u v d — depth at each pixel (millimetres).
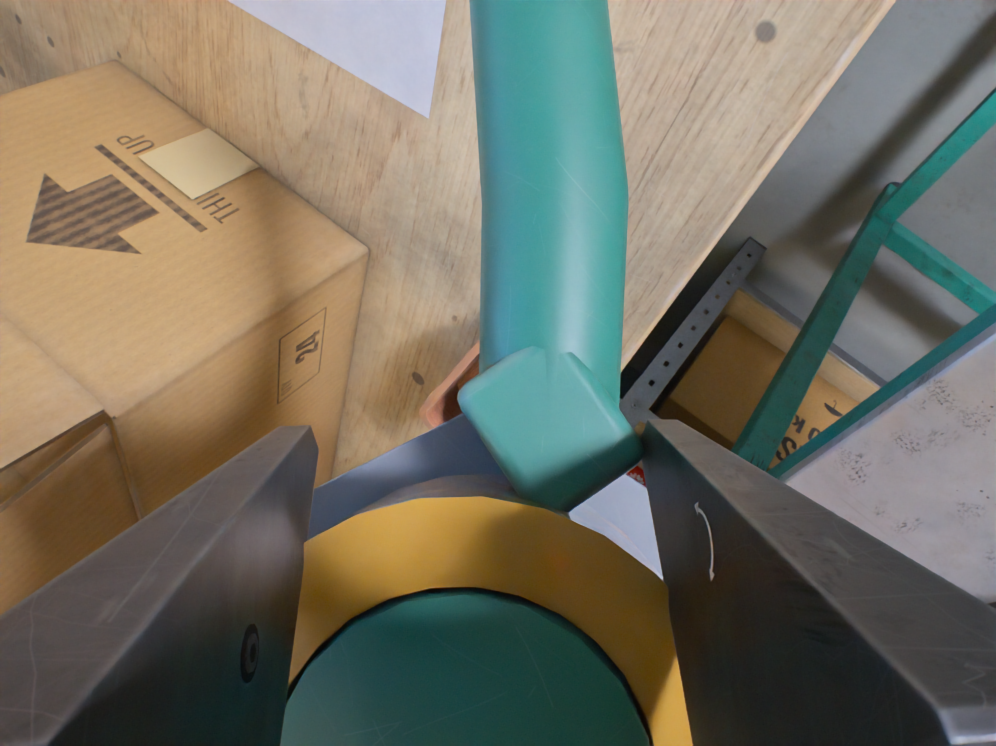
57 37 512
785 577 85
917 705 60
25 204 386
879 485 428
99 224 392
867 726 67
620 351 161
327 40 362
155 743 72
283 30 376
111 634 69
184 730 79
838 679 73
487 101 158
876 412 410
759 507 101
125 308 364
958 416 375
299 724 135
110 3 451
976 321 379
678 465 128
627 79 282
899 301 1178
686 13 255
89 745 59
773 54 246
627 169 305
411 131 364
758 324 1196
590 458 146
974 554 417
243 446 461
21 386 322
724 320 1207
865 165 1090
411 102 353
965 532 412
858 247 929
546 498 145
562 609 136
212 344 366
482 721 133
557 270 147
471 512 138
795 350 773
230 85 428
